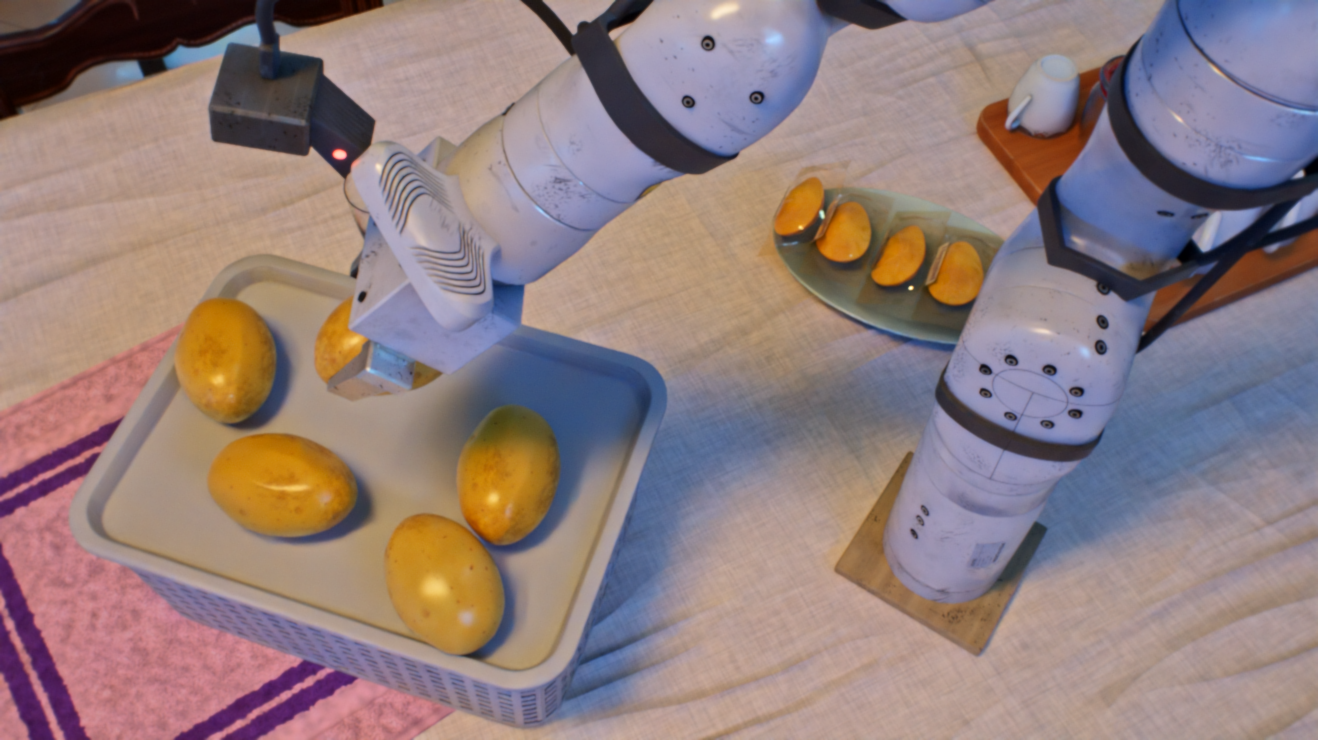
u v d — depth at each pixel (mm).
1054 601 928
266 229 1100
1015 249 696
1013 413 696
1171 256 665
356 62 1194
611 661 893
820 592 927
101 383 1003
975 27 1275
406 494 814
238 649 885
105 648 882
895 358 1046
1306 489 987
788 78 470
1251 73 486
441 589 723
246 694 867
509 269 588
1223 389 1038
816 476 981
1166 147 535
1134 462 997
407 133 1165
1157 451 1003
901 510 877
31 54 1245
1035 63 1133
